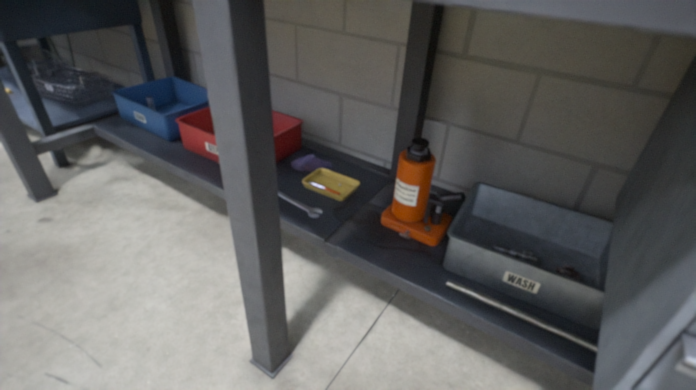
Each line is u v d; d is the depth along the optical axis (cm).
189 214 137.1
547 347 75.0
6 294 104.7
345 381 88.6
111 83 198.7
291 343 96.1
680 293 34.8
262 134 56.8
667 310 36.0
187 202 143.0
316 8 122.8
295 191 116.0
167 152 132.2
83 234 125.9
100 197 143.1
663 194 51.8
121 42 195.7
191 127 124.7
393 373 90.7
